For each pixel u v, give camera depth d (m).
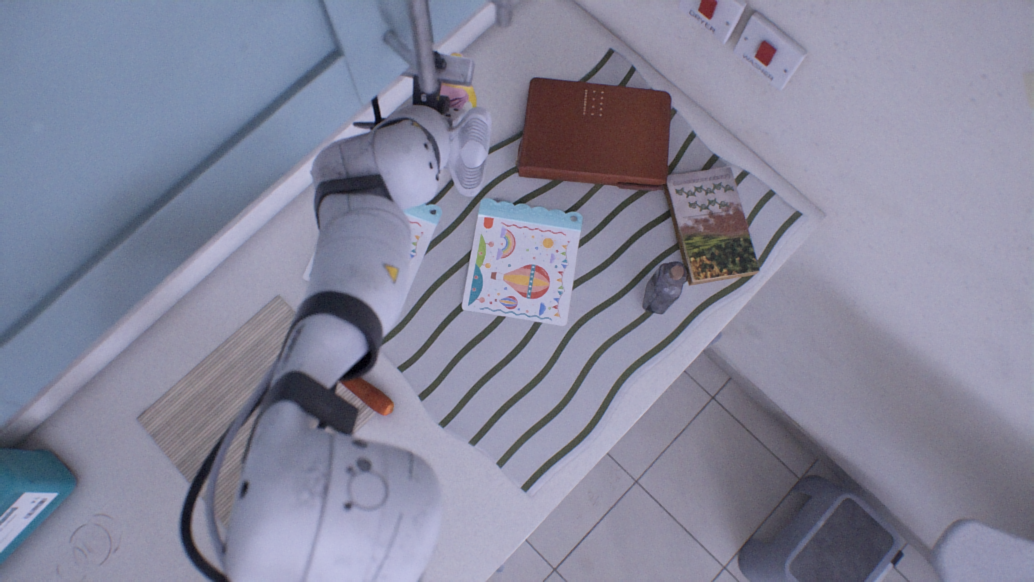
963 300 1.083
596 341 1.129
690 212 1.155
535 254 1.159
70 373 1.053
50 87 0.345
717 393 2.034
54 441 1.085
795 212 1.184
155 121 0.415
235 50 0.423
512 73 1.244
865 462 1.788
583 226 1.175
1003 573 1.087
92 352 1.059
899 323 1.252
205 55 0.408
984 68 0.781
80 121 0.374
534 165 1.159
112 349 1.094
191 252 0.526
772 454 1.993
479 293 1.143
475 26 1.223
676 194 1.161
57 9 0.318
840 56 0.923
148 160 0.434
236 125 0.474
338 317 0.487
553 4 1.278
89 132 0.384
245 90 0.456
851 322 1.368
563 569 1.915
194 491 0.491
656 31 1.172
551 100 1.189
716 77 1.143
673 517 1.951
